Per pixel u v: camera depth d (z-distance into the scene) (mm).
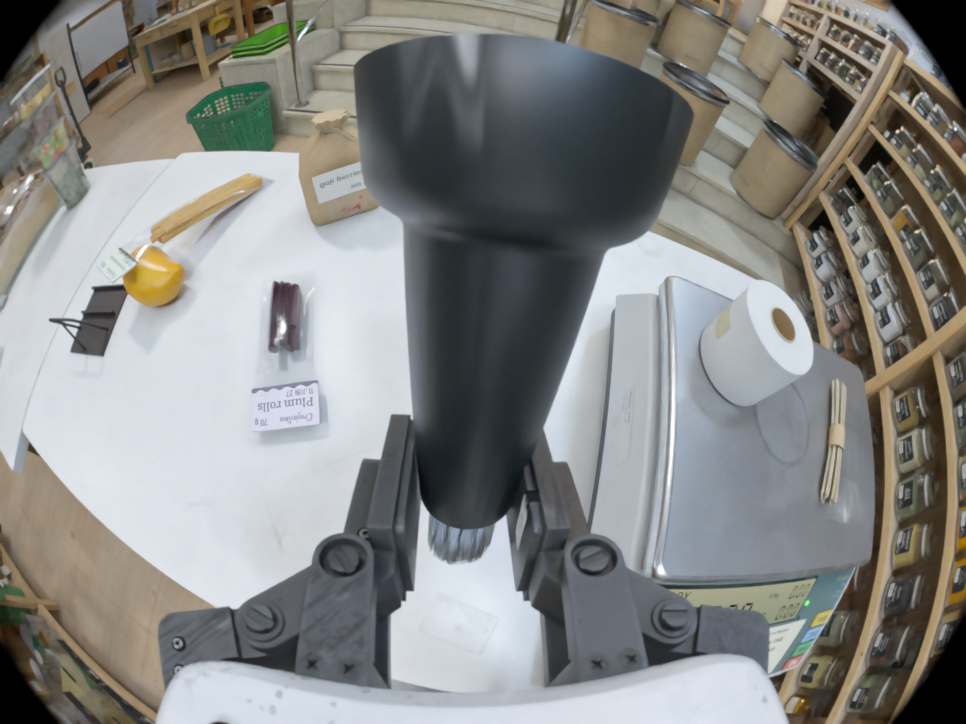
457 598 279
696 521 195
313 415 316
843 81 764
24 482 729
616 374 328
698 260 482
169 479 280
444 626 267
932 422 510
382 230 432
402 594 76
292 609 55
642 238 481
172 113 1976
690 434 219
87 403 288
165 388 317
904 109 413
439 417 74
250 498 290
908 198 656
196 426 308
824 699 384
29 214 325
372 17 1650
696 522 194
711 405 230
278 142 1746
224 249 400
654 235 489
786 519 198
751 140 1478
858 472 220
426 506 95
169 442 295
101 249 385
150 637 692
